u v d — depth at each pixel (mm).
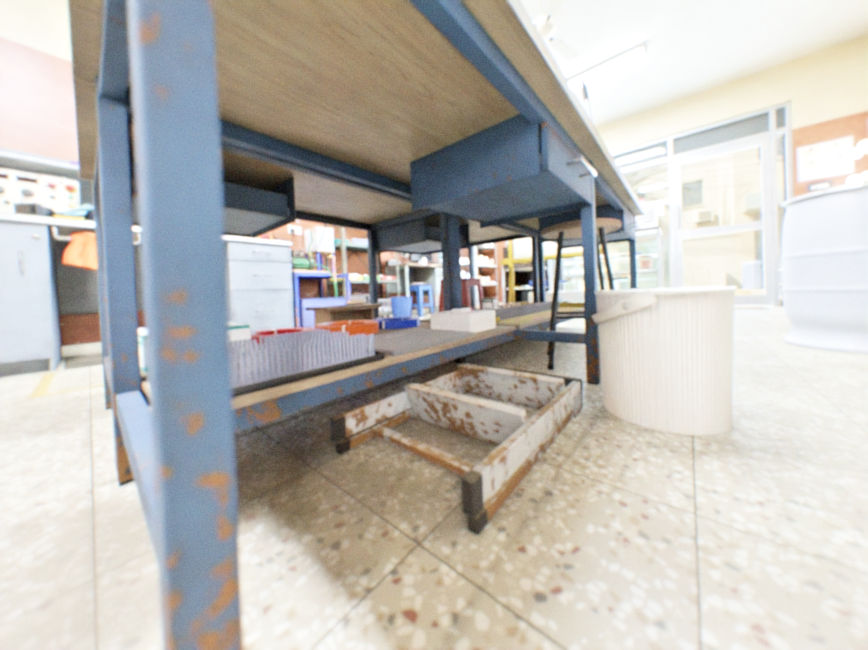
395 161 996
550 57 594
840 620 307
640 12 2826
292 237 3320
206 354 200
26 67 1995
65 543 448
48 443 780
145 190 181
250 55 539
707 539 409
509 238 2494
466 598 344
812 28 3088
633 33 3060
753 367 1194
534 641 299
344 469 609
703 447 636
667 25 2981
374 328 1202
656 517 451
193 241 196
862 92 3216
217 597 202
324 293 3598
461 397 696
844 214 1356
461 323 1125
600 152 992
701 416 683
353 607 339
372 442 715
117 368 581
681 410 692
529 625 314
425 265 4254
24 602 360
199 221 199
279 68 572
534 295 2368
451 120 770
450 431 755
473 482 421
